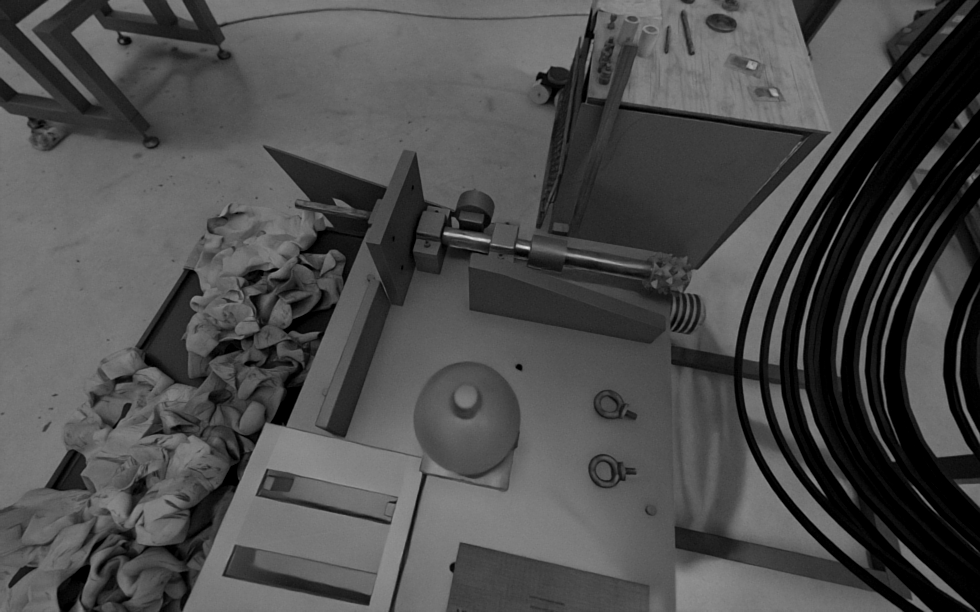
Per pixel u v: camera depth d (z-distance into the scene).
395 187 0.656
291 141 2.634
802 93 1.416
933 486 0.942
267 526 0.551
